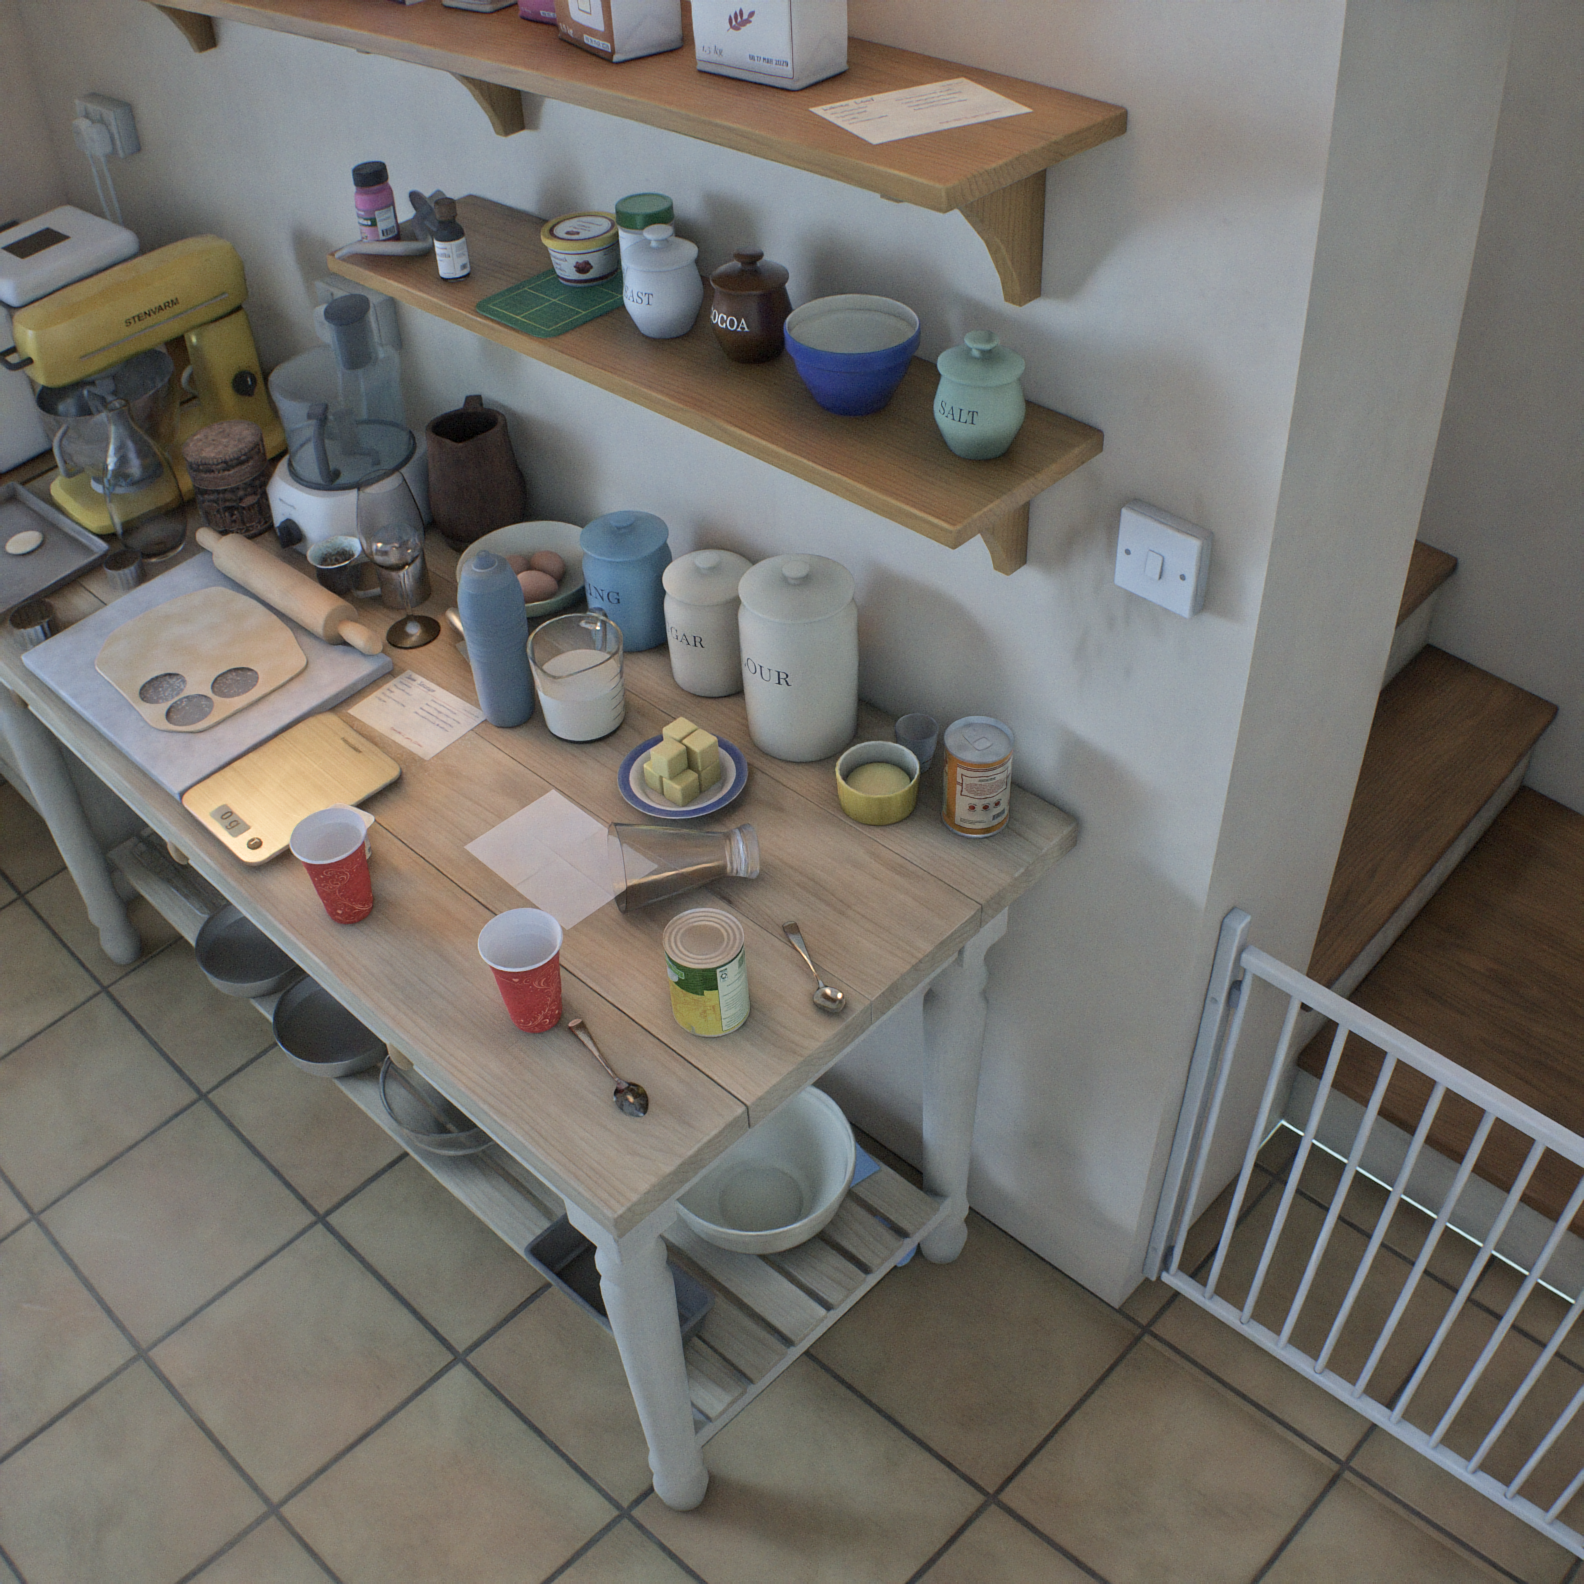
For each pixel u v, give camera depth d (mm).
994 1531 2070
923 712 1899
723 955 1529
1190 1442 2147
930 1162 2213
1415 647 2759
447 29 1508
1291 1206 2418
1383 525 1619
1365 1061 2376
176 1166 2543
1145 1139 2037
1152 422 1437
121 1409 2223
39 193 2833
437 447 2094
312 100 2107
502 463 2128
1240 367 1336
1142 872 1775
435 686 1997
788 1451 2170
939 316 1548
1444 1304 2273
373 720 1954
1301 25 1120
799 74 1298
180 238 2616
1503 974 2483
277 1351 2297
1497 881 2630
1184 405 1401
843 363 1438
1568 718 2664
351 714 1964
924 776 1845
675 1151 1489
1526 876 2635
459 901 1730
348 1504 2120
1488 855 2675
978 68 1344
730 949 1534
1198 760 1624
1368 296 1338
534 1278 2385
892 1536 2072
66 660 2047
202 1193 2505
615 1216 1442
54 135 2776
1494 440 2492
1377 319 1375
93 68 2523
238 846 1778
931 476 1428
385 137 2033
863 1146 2541
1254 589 1457
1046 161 1219
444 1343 2309
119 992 2821
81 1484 2132
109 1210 2481
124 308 2154
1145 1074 1965
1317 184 1188
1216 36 1175
